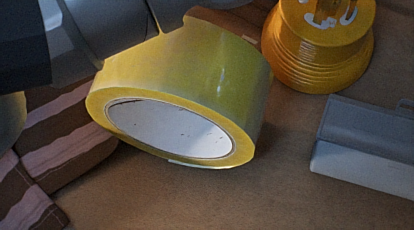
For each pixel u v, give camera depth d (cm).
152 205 41.9
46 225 40.9
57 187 41.8
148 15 25.9
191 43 34.8
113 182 42.5
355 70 43.7
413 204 41.9
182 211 41.7
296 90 45.3
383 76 45.7
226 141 40.1
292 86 44.7
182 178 42.6
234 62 35.4
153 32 27.0
